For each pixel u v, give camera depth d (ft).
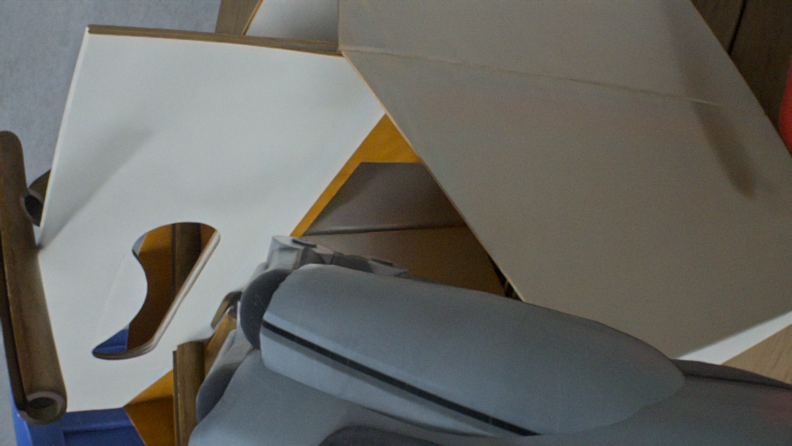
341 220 0.611
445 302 0.214
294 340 0.222
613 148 0.485
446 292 0.221
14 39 1.818
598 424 0.177
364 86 0.420
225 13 1.911
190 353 0.693
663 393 0.180
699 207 0.509
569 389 0.184
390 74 0.398
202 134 0.409
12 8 1.773
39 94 1.940
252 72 0.376
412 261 0.627
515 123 0.436
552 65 0.504
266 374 0.234
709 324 0.432
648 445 0.168
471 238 0.683
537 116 0.454
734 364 0.761
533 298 0.358
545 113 0.461
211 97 0.382
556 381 0.186
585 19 0.582
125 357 0.692
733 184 0.567
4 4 1.752
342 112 0.436
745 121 0.668
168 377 0.792
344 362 0.212
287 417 0.218
